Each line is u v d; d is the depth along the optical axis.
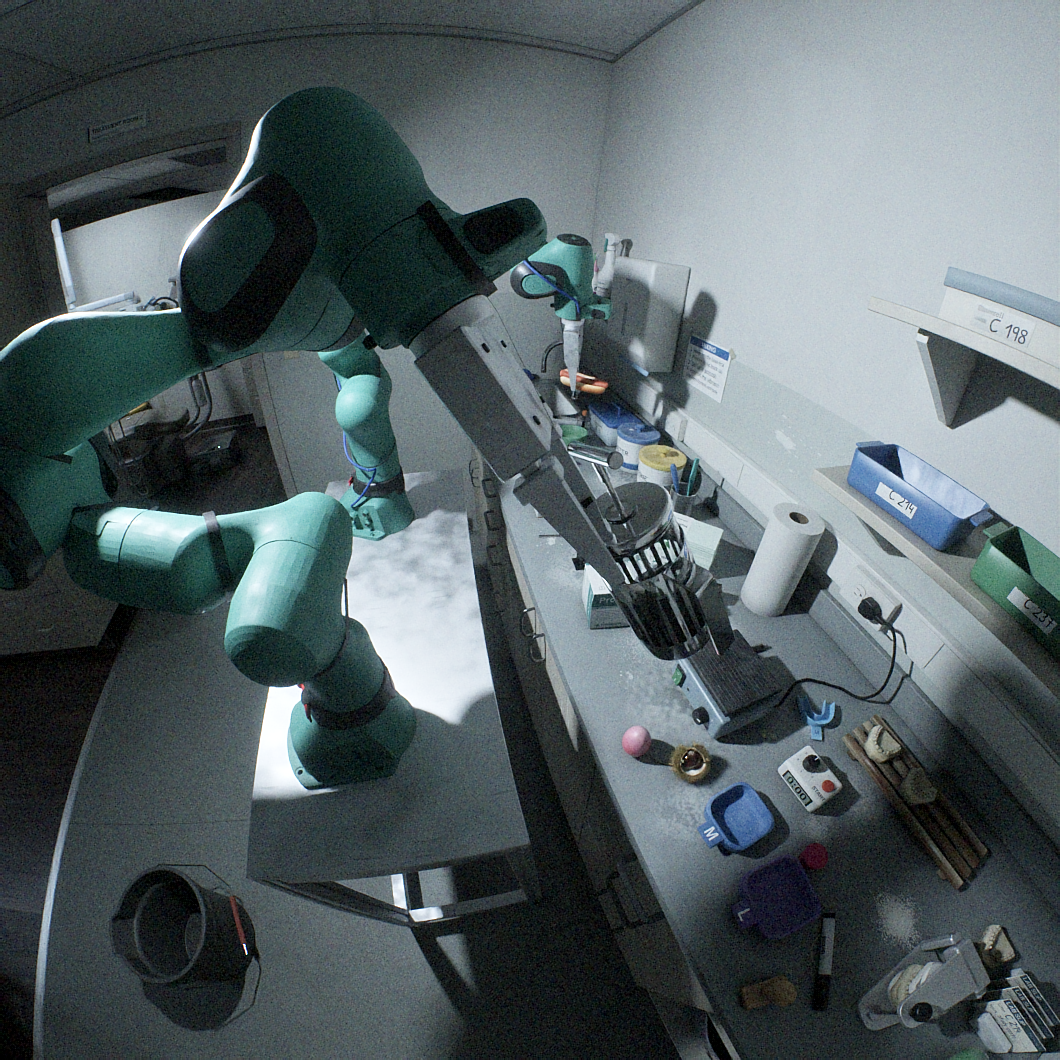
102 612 1.201
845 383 0.753
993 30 0.264
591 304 0.869
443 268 0.199
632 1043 0.658
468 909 0.848
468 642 0.754
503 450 0.229
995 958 0.286
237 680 1.359
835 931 0.384
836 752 0.625
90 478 0.259
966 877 0.404
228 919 0.608
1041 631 0.324
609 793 0.579
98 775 0.802
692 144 0.992
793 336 0.852
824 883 0.443
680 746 0.594
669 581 0.304
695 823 0.523
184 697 1.211
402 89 1.069
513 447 0.229
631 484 0.333
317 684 0.413
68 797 0.670
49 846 0.500
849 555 0.774
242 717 1.241
